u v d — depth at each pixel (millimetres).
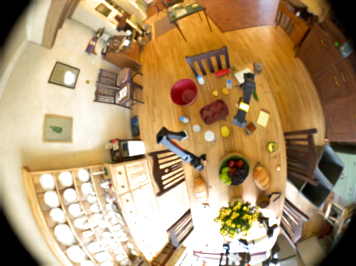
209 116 961
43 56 531
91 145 1525
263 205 568
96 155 1575
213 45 1736
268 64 1247
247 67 822
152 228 1626
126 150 1919
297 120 1012
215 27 1710
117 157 1737
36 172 425
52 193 573
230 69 904
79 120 1366
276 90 1208
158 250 1412
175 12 1391
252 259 763
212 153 950
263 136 747
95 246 678
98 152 1631
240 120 534
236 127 869
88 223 804
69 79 1145
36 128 590
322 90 572
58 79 926
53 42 584
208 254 1309
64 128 1065
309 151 357
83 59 1387
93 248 627
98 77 1747
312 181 283
